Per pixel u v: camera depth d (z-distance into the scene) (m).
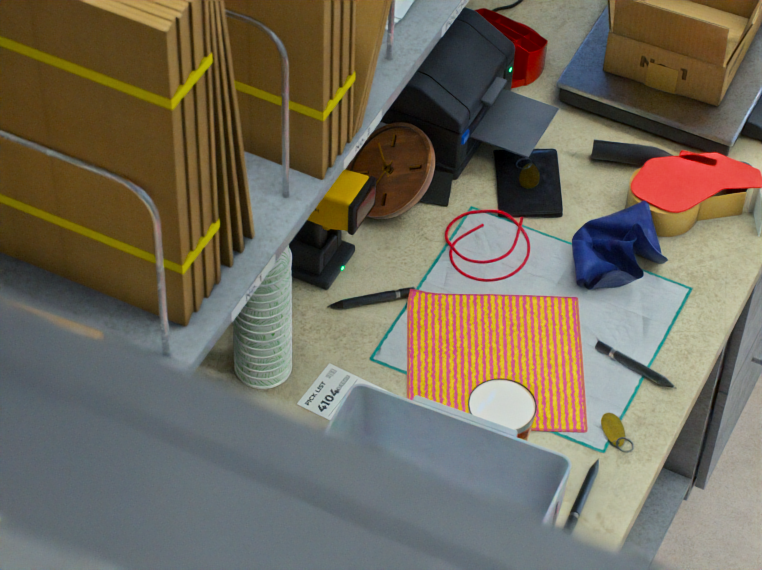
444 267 2.937
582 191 3.051
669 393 2.793
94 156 1.981
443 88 2.970
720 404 3.468
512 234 2.985
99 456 0.486
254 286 2.166
